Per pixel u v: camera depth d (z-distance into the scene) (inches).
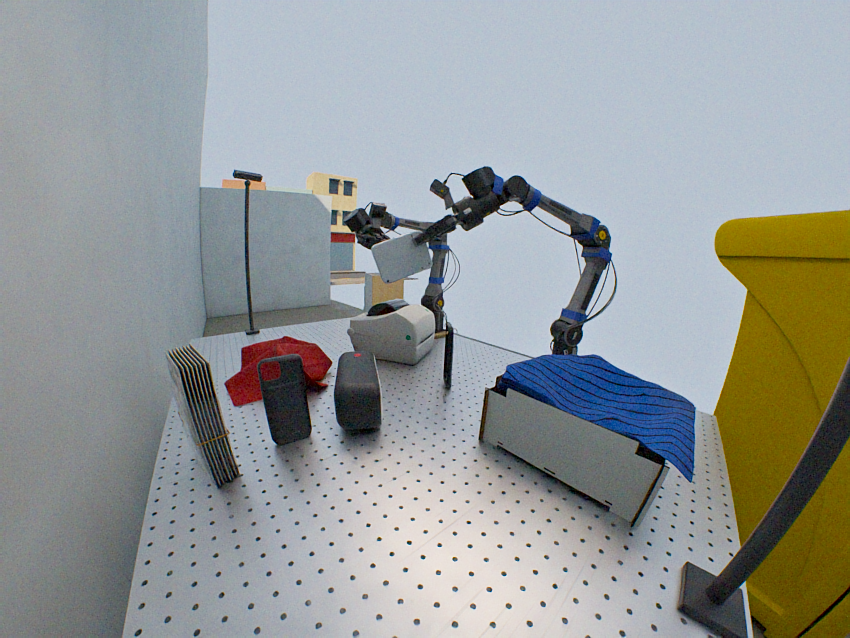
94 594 9.51
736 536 8.30
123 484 17.57
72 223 14.96
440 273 43.46
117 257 24.51
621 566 8.39
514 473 15.10
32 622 5.59
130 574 13.58
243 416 18.84
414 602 7.72
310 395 23.53
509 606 7.64
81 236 16.42
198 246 142.11
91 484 13.14
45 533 8.05
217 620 5.89
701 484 11.94
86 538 10.79
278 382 15.60
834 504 13.49
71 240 14.91
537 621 6.83
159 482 10.90
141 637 4.71
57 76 10.76
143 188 33.85
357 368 20.72
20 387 8.92
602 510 11.59
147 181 35.75
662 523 10.05
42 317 11.35
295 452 15.85
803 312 17.64
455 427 20.13
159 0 26.81
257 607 6.66
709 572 6.88
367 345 33.08
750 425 22.82
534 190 23.46
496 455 16.87
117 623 10.11
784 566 16.22
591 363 18.87
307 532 10.33
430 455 16.84
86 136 15.71
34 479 8.48
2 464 6.92
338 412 17.82
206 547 8.36
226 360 29.45
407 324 30.68
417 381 27.99
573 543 9.95
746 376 23.89
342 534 10.53
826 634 11.00
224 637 5.47
